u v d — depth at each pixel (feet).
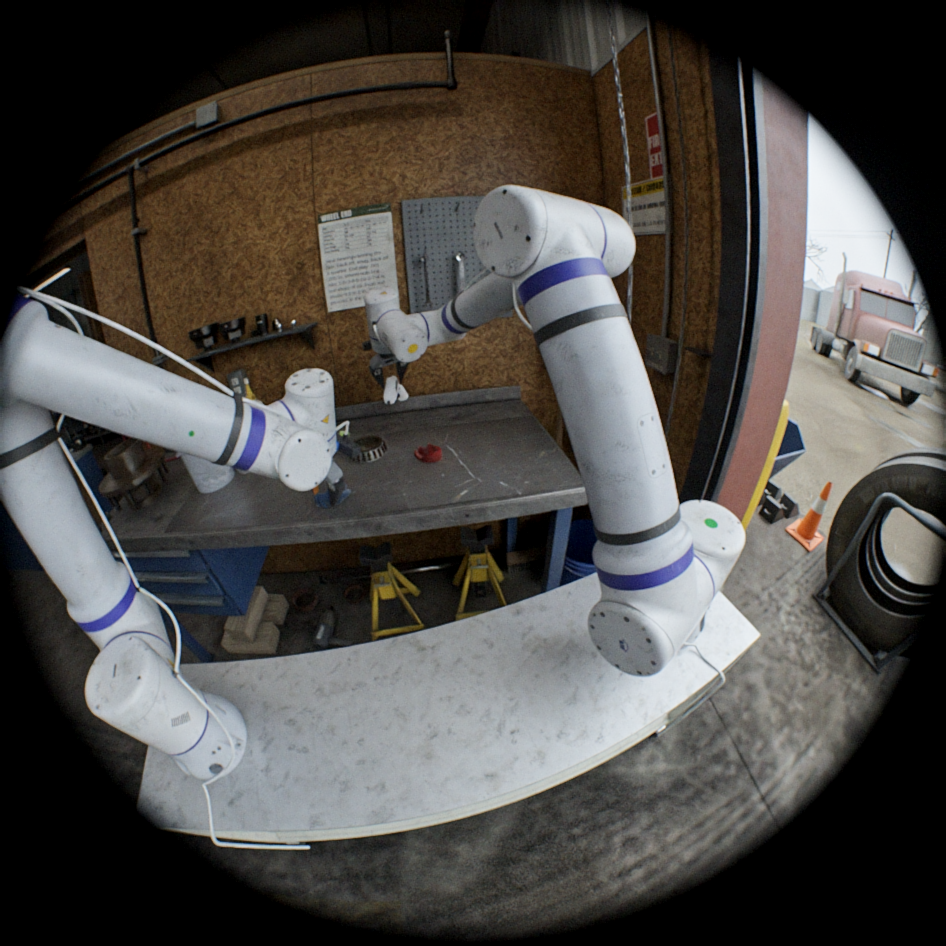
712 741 2.693
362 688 1.880
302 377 2.084
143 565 2.771
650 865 1.585
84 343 0.681
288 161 2.775
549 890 1.572
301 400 2.010
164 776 0.988
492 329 4.400
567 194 3.553
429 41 6.170
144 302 2.981
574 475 3.138
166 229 2.726
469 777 1.363
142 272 2.782
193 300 3.369
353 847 2.010
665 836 1.829
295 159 2.785
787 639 3.569
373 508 2.876
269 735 1.476
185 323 3.487
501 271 1.366
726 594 4.736
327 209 3.248
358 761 1.424
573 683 1.852
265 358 4.035
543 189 3.497
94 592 1.007
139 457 2.845
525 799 2.609
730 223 1.693
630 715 1.578
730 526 1.666
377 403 4.598
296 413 2.032
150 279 2.996
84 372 0.680
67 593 0.881
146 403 0.934
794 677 2.972
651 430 1.295
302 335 3.666
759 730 2.549
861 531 3.101
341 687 1.873
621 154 2.867
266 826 0.940
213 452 1.264
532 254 1.214
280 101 2.257
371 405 4.596
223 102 2.019
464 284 3.819
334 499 2.740
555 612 2.371
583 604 2.404
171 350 3.602
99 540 1.124
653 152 2.355
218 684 1.722
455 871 1.840
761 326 2.059
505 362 4.657
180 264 3.056
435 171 3.227
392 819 1.117
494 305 2.363
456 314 2.706
